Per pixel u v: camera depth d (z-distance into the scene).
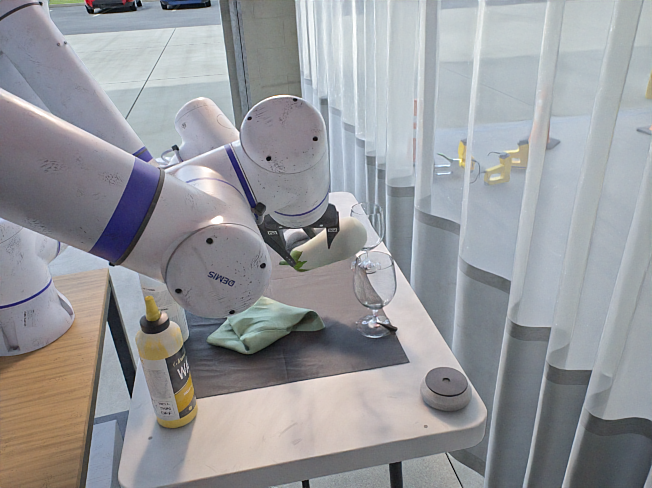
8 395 1.022
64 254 2.924
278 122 0.599
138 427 0.814
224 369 0.920
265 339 0.955
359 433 0.784
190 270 0.478
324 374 0.898
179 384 0.775
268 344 0.961
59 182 0.422
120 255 0.468
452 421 0.796
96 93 0.937
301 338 0.986
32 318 1.130
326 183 0.689
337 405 0.835
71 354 1.123
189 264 0.475
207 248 0.473
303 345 0.968
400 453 0.780
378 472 1.592
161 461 0.756
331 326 1.014
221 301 0.502
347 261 1.230
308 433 0.788
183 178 0.596
